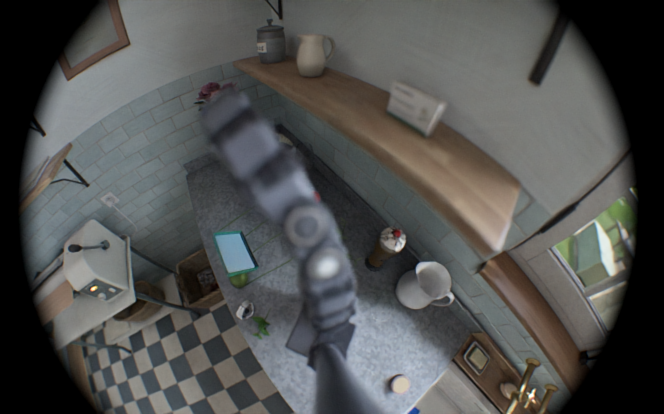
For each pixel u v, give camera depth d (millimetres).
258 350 470
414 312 562
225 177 883
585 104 99
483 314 450
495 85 218
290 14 502
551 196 208
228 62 647
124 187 655
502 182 244
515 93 195
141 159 654
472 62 227
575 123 127
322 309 242
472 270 443
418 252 625
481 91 246
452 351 470
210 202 787
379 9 290
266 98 906
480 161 271
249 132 163
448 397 543
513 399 230
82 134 363
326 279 216
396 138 280
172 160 784
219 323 1192
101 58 262
